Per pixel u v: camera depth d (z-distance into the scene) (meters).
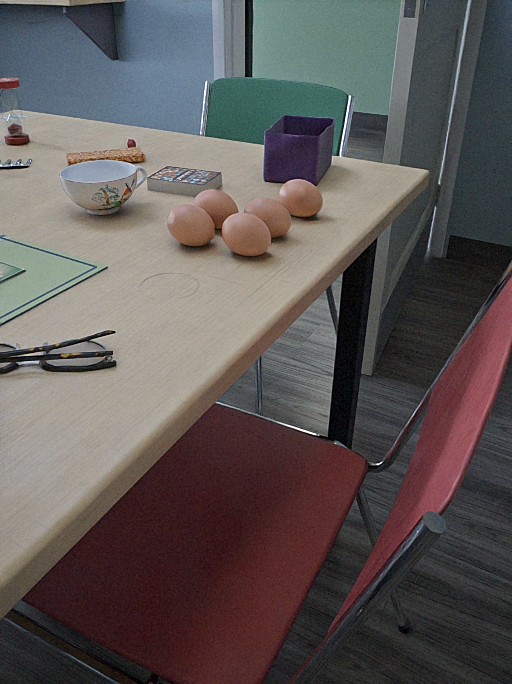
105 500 0.379
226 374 0.484
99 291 0.586
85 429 0.415
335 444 0.838
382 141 3.995
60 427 0.416
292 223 0.737
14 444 0.402
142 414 0.429
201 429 0.863
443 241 2.404
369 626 1.093
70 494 0.365
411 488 0.497
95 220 0.744
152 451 0.414
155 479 0.783
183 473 0.792
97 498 0.371
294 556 0.683
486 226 2.306
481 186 2.246
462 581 1.172
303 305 0.596
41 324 0.533
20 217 0.752
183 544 0.696
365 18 3.897
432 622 1.099
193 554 0.684
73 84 2.959
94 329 0.526
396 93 1.335
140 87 2.777
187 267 0.632
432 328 1.977
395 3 3.769
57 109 3.086
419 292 2.189
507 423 1.574
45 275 0.610
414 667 1.028
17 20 2.942
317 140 0.821
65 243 0.684
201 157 0.979
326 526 0.720
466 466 0.342
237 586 0.649
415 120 1.514
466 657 1.043
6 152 1.004
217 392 0.479
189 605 0.628
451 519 1.303
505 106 2.080
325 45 4.103
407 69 1.302
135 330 0.525
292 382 1.723
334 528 0.718
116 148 1.024
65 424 0.419
